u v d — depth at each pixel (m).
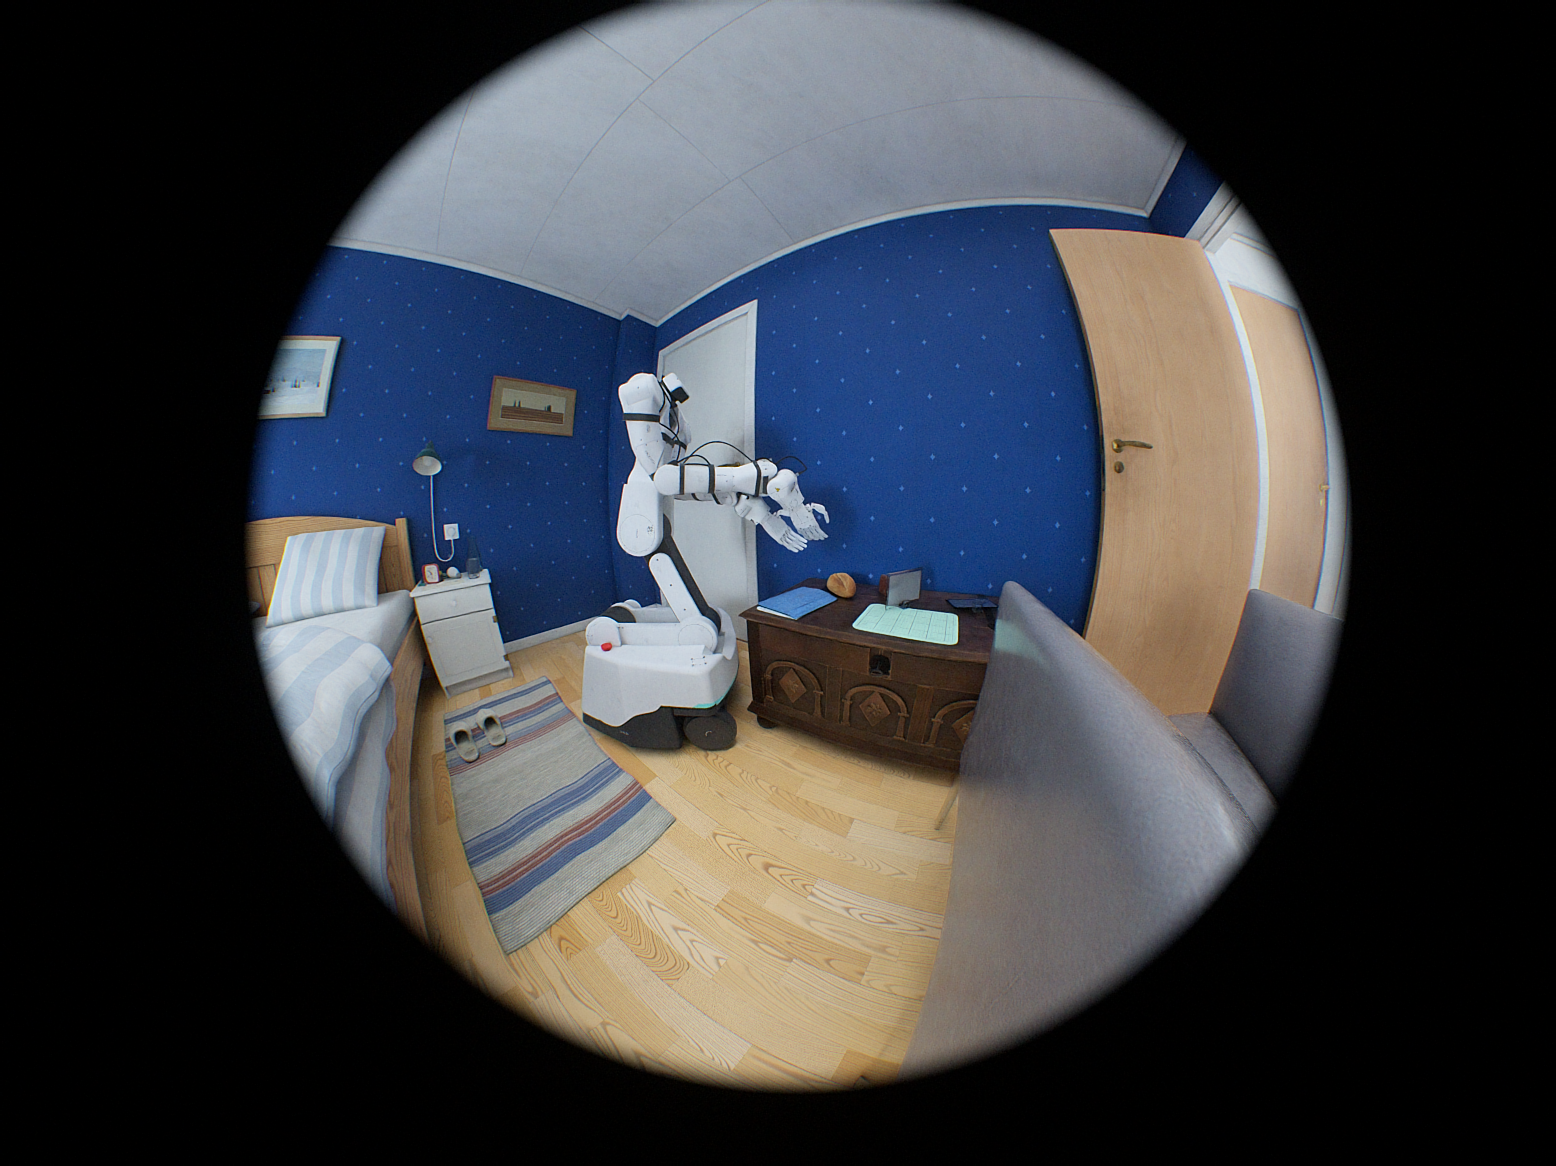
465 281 0.591
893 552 1.185
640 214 0.805
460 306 0.636
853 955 0.191
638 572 1.974
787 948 0.214
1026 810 0.134
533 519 1.343
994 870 0.125
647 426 0.667
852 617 0.840
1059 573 0.850
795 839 0.498
